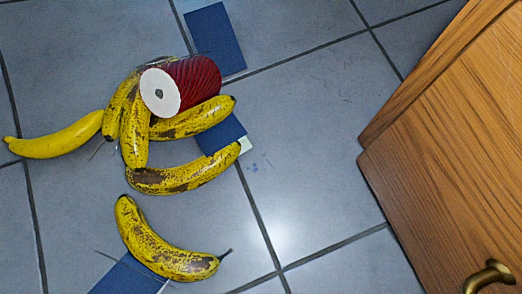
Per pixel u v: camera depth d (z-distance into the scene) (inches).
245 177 17.88
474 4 6.98
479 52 6.39
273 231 16.90
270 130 18.76
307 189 17.58
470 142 7.58
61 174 18.19
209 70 17.40
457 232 9.51
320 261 16.37
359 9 21.43
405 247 13.64
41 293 16.23
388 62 20.08
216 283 16.16
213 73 17.63
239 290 16.13
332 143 18.41
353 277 16.10
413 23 20.95
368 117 18.88
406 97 10.67
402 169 11.27
